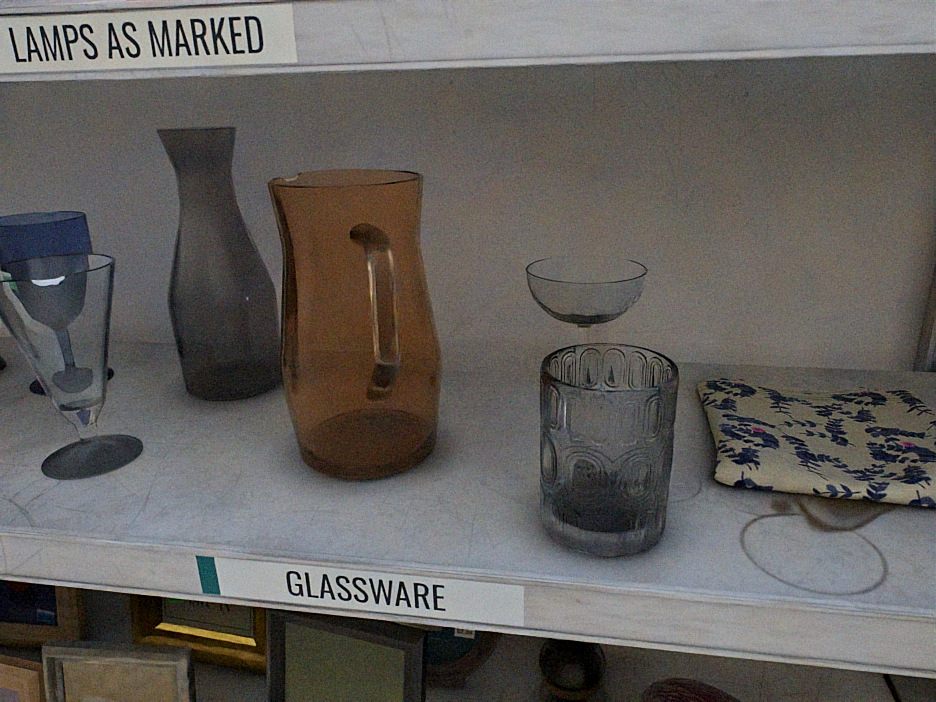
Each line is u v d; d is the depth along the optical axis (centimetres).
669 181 66.6
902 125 61.6
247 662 78.4
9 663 64.2
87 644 59.6
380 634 57.4
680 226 67.8
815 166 64.0
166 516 45.8
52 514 46.3
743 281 68.6
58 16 38.3
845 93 61.5
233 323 80.0
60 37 38.7
